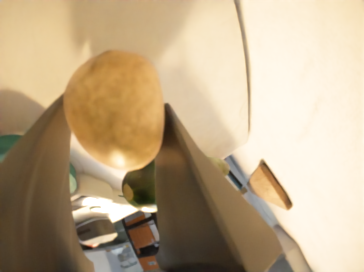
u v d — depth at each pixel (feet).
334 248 0.222
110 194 0.392
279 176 0.736
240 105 0.454
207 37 0.210
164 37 0.180
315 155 0.291
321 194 0.315
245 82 0.366
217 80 0.313
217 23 0.191
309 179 0.378
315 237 0.448
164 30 0.170
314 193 0.368
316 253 0.459
